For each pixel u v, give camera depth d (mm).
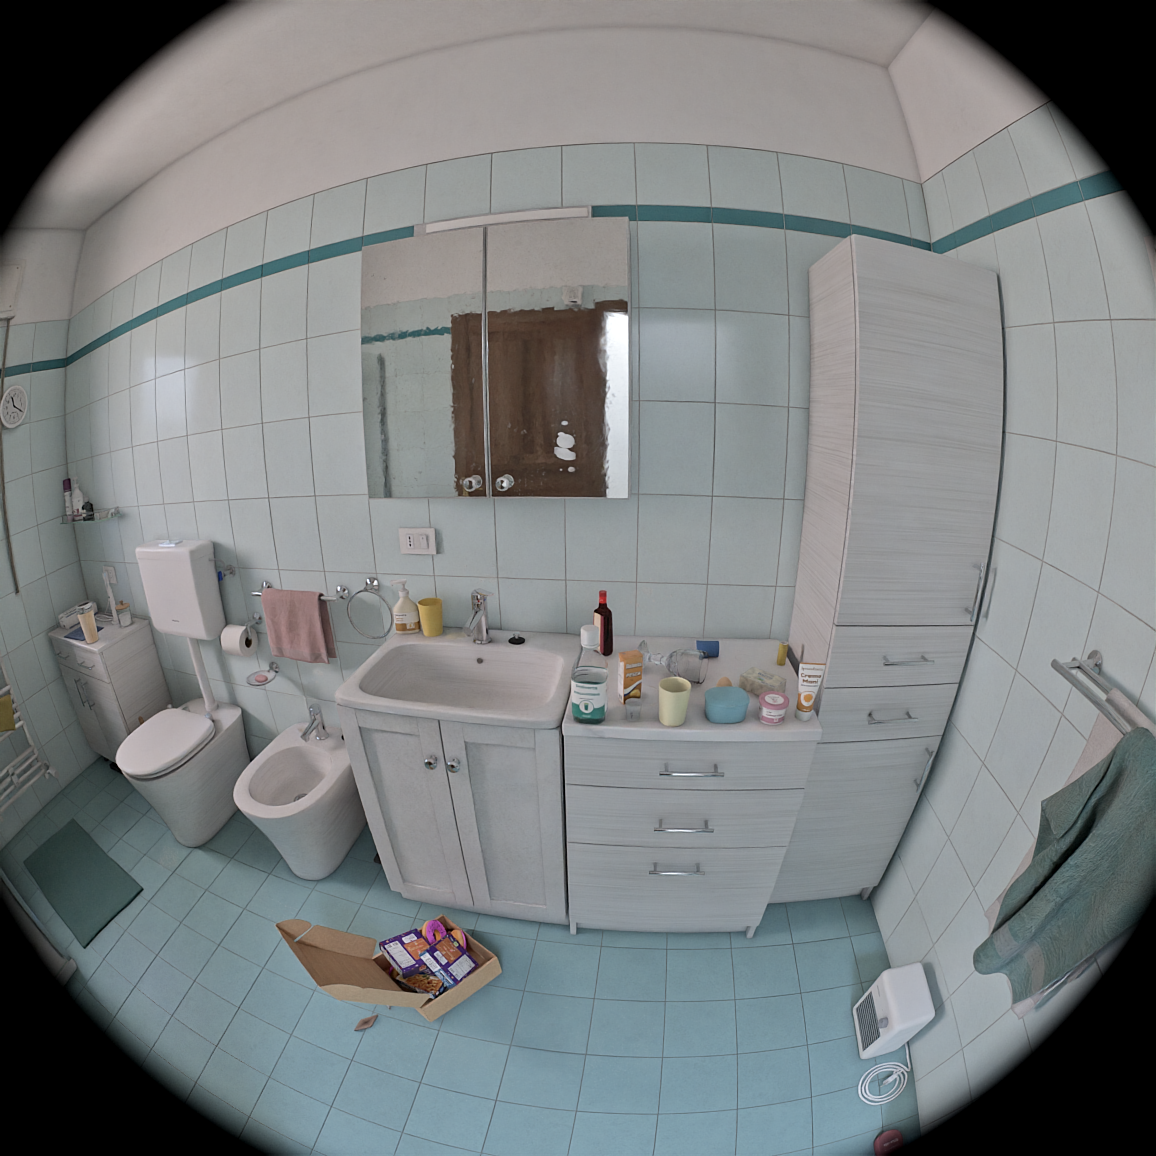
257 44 686
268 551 1622
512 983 1193
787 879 1337
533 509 1467
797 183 1099
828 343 1094
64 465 1658
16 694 1296
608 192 1182
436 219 1250
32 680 1429
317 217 1271
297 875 1486
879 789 1208
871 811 1233
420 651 1497
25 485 1392
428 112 1141
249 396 1469
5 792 1006
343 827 1624
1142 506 468
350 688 1222
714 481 1382
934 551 1014
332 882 1504
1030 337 747
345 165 1214
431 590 1580
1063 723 668
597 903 1290
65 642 1538
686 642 1483
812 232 1140
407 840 1326
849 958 1152
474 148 1176
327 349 1398
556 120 1126
